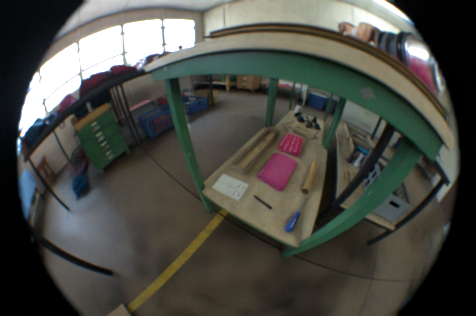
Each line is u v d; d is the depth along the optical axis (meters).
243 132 1.480
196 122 1.710
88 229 0.465
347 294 0.258
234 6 1.806
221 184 0.617
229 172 0.676
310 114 2.043
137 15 0.960
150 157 1.165
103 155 0.906
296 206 0.519
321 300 0.297
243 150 0.812
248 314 0.309
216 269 0.508
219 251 0.587
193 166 0.480
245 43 0.095
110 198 0.752
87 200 0.665
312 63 0.084
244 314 0.310
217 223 0.715
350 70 0.065
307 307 0.288
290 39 0.072
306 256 0.531
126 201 0.762
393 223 0.299
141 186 0.888
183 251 0.568
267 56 0.103
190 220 0.719
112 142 0.974
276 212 0.504
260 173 0.645
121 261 0.413
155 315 0.216
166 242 0.593
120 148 1.090
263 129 1.015
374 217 0.377
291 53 0.089
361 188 0.527
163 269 0.464
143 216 0.696
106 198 0.742
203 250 0.585
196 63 0.153
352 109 1.777
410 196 0.565
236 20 2.154
